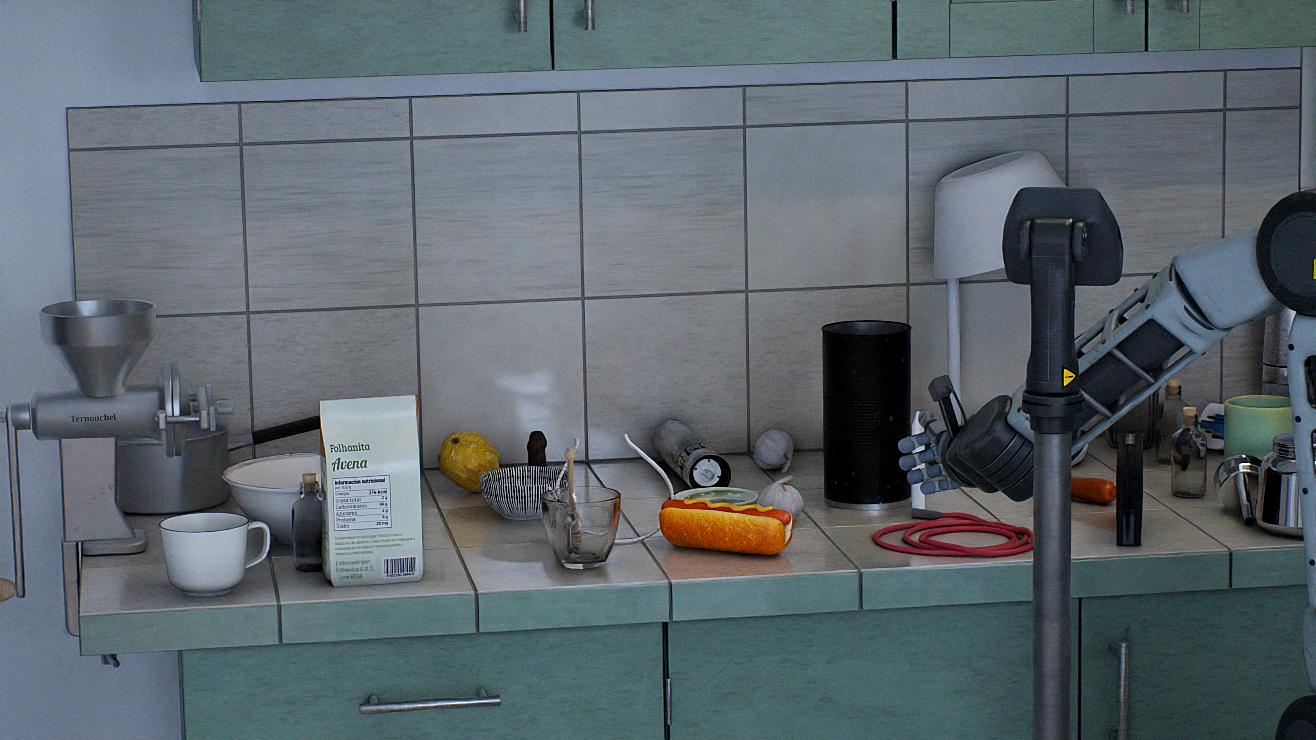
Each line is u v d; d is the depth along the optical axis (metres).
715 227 3.907
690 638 3.392
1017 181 3.778
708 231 3.907
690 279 3.913
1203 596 3.476
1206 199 4.000
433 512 3.673
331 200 3.828
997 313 3.982
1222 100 3.982
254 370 3.848
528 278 3.881
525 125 3.850
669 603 3.342
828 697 3.428
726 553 3.450
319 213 3.828
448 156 3.841
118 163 3.781
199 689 3.318
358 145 3.822
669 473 3.859
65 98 3.768
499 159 3.852
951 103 3.928
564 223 3.877
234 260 3.822
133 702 3.903
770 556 3.433
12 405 3.479
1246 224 4.014
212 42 3.466
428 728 3.364
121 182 3.785
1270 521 3.477
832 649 3.419
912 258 3.953
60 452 3.491
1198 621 3.480
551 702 3.380
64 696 3.888
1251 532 3.501
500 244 3.869
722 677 3.405
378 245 3.846
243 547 3.308
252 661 3.322
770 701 3.418
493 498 3.615
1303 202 2.844
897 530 3.542
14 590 3.512
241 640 3.271
